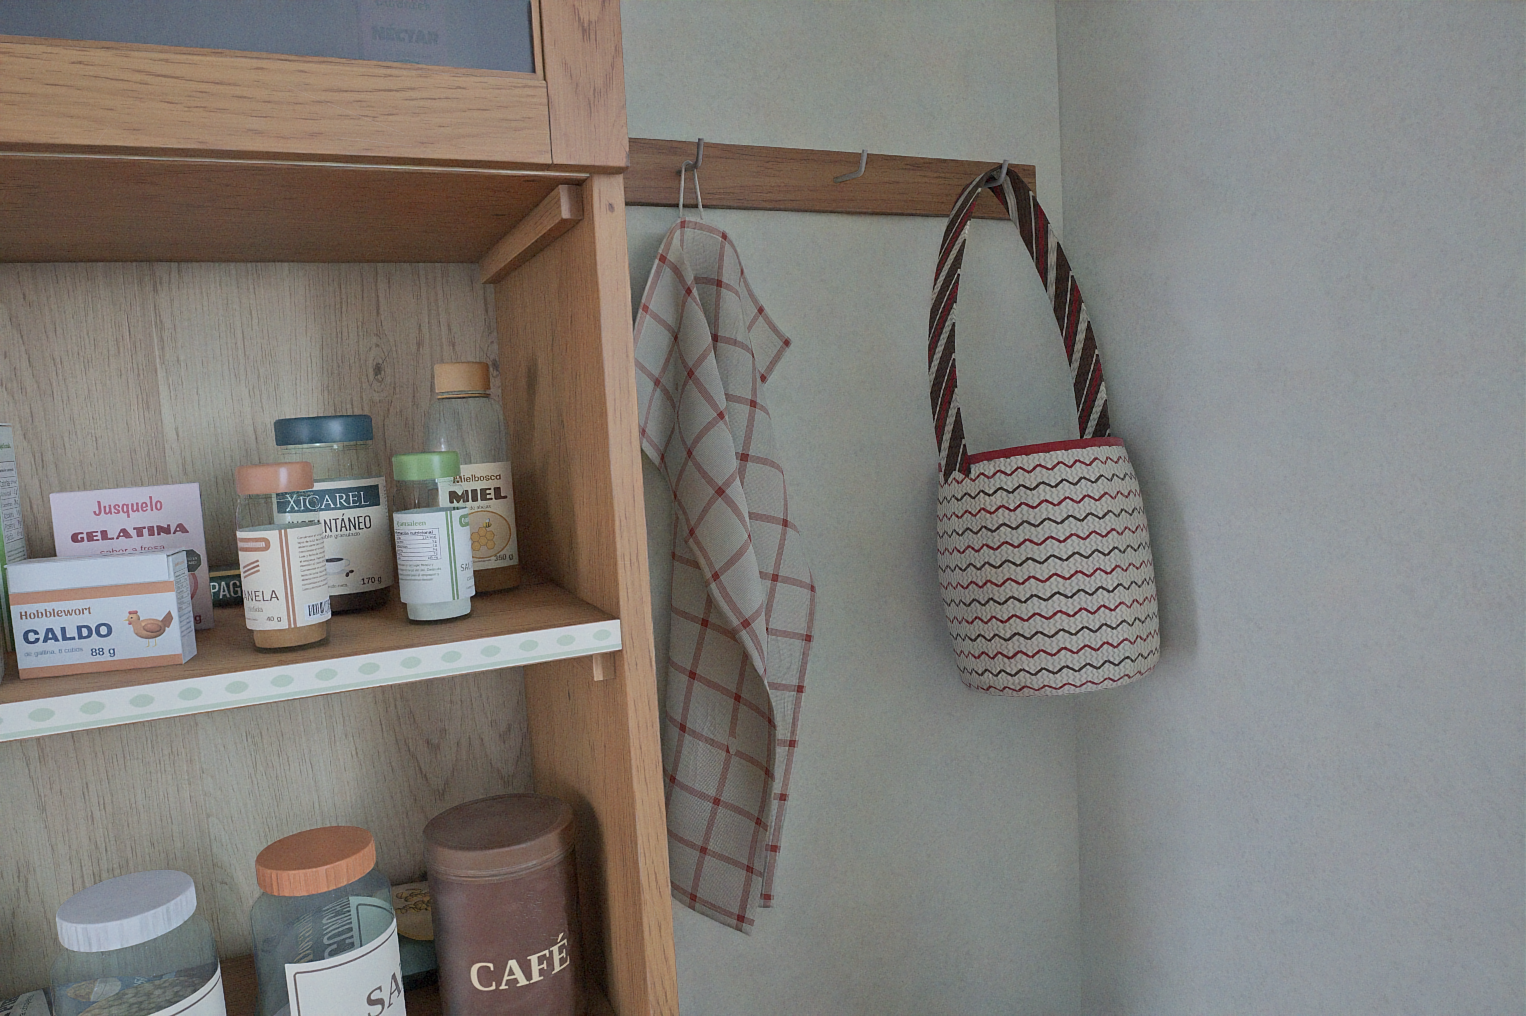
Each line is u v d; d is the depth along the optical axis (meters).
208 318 0.782
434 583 0.617
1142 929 1.158
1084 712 1.216
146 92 0.471
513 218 0.687
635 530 0.609
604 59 0.563
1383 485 0.852
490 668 0.580
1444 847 0.829
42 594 0.529
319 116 0.504
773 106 1.010
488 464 0.715
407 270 0.842
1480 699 0.793
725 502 0.887
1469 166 0.764
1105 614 0.946
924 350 1.104
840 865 1.100
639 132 0.954
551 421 0.724
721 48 0.983
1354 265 0.857
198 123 0.482
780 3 1.006
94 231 0.640
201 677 0.517
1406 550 0.839
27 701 0.485
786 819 1.068
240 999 0.753
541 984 0.664
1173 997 1.122
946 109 1.097
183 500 0.637
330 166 0.529
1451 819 0.822
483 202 0.632
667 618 0.997
